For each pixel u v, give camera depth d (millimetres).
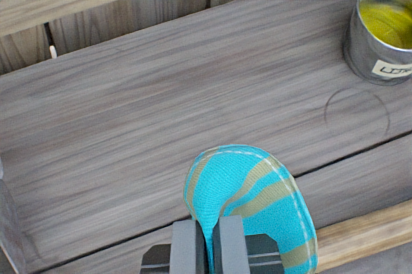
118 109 687
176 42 720
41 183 652
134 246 635
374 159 682
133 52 712
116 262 628
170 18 827
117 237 637
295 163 676
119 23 793
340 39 734
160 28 725
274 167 160
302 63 719
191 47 719
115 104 688
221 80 706
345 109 702
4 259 622
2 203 602
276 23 736
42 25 737
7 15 593
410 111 706
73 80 696
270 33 731
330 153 682
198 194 156
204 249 152
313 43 730
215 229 153
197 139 679
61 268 622
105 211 646
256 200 163
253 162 159
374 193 669
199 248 145
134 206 649
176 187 659
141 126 681
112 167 663
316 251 163
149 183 659
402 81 710
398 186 673
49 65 701
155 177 662
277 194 161
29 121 676
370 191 669
